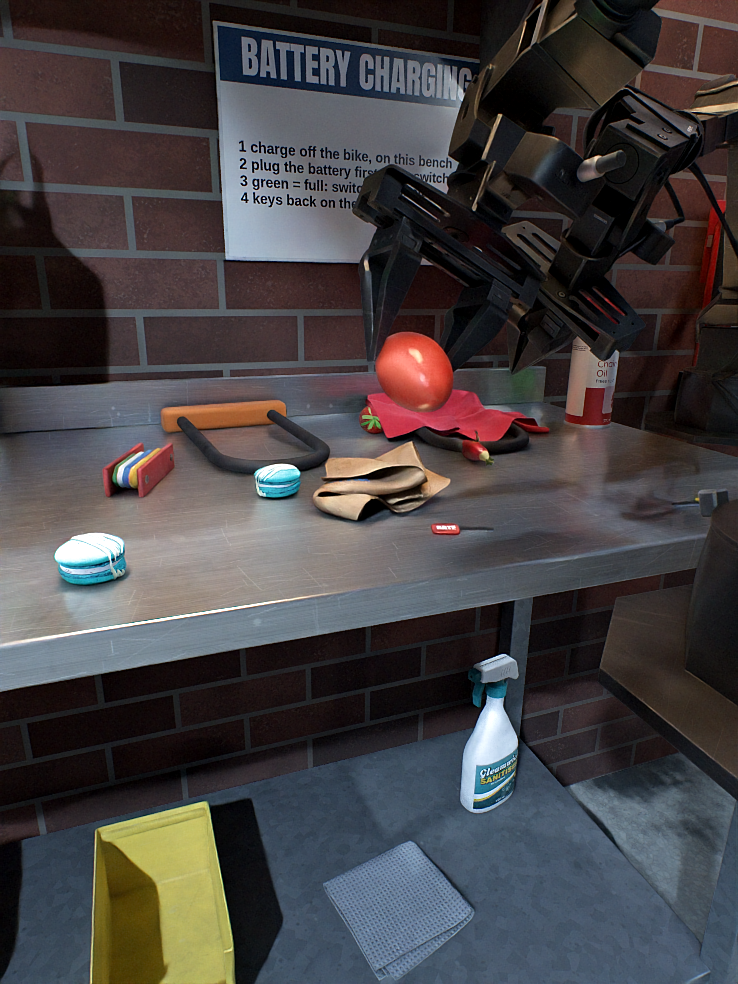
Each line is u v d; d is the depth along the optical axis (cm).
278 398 96.0
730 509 33.5
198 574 44.6
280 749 117.5
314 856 99.0
